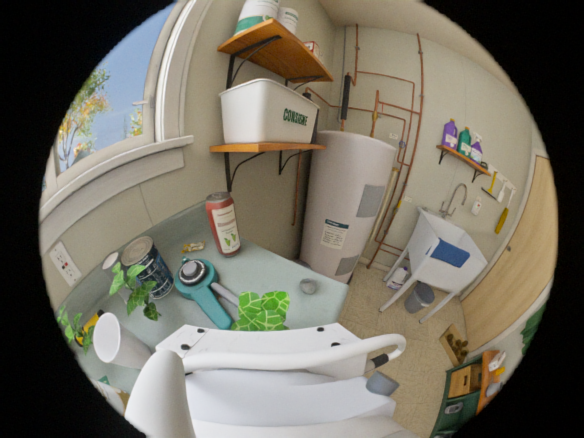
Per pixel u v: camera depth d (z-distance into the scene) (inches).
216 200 10.54
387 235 50.96
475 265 17.78
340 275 44.19
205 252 13.65
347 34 17.32
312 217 38.04
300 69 14.28
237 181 20.93
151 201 10.15
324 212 34.24
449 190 31.22
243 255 14.08
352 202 30.10
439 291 45.83
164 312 7.22
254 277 12.03
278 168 29.20
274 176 29.04
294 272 12.98
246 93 9.80
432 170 32.26
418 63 14.32
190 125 10.73
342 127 31.08
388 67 21.13
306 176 42.91
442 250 22.15
